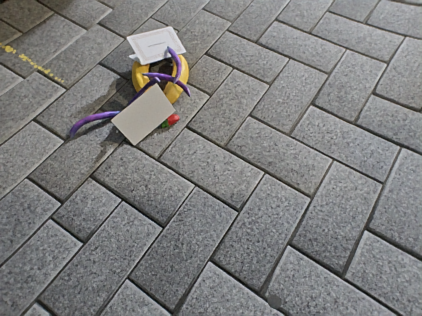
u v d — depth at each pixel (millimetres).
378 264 512
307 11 815
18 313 492
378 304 486
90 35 787
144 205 567
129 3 845
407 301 488
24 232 549
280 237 536
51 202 574
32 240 541
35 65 735
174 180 590
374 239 531
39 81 716
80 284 505
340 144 623
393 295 491
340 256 519
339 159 608
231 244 531
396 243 530
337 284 498
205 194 576
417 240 530
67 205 572
